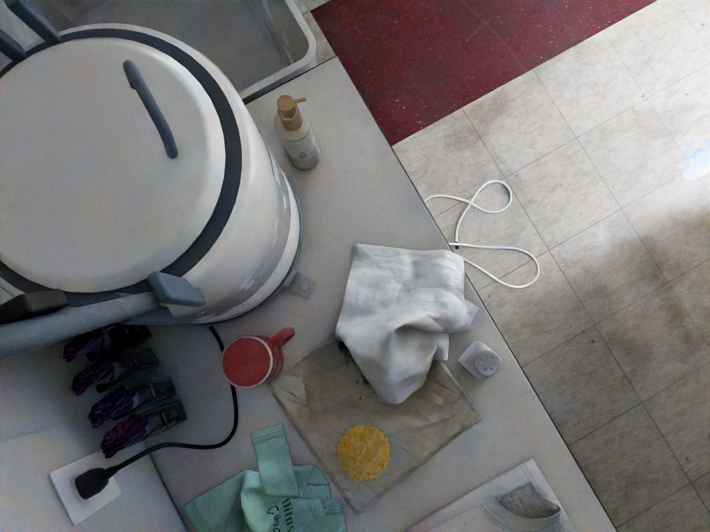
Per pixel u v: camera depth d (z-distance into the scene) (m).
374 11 1.883
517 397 0.846
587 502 0.827
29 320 0.262
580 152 1.820
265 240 0.613
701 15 1.875
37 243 0.473
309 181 0.888
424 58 1.862
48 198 0.475
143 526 0.730
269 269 0.699
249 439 0.840
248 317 0.862
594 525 0.823
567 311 1.757
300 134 0.747
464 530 0.770
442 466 0.834
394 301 0.833
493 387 0.848
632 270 1.772
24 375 0.663
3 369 0.633
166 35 0.524
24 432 0.611
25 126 0.483
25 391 0.649
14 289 0.493
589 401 1.723
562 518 0.801
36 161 0.478
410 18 1.879
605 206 1.797
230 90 0.517
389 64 1.860
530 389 0.847
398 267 0.855
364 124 0.899
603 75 1.851
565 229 1.789
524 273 1.772
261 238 0.592
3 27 0.923
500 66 1.857
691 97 1.840
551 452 0.836
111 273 0.471
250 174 0.508
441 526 0.777
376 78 1.854
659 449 1.705
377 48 1.867
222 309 0.683
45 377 0.700
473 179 1.811
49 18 1.108
